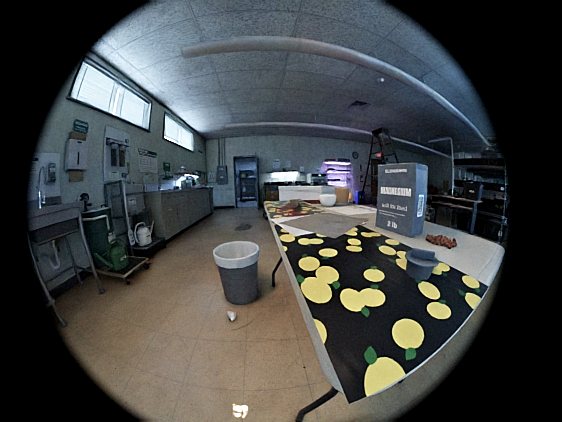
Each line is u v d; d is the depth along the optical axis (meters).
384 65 1.168
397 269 0.187
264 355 0.638
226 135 5.590
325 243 0.325
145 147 2.304
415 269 0.152
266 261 1.768
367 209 0.721
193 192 3.396
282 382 0.475
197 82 2.146
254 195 9.214
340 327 0.114
